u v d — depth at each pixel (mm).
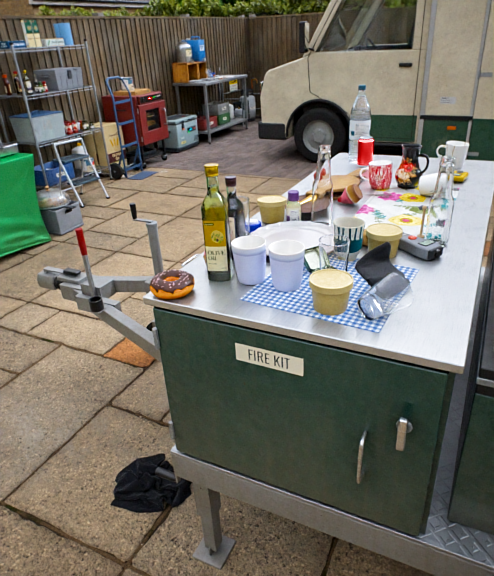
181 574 1563
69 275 2430
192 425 1270
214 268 1167
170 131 7065
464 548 1073
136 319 2997
